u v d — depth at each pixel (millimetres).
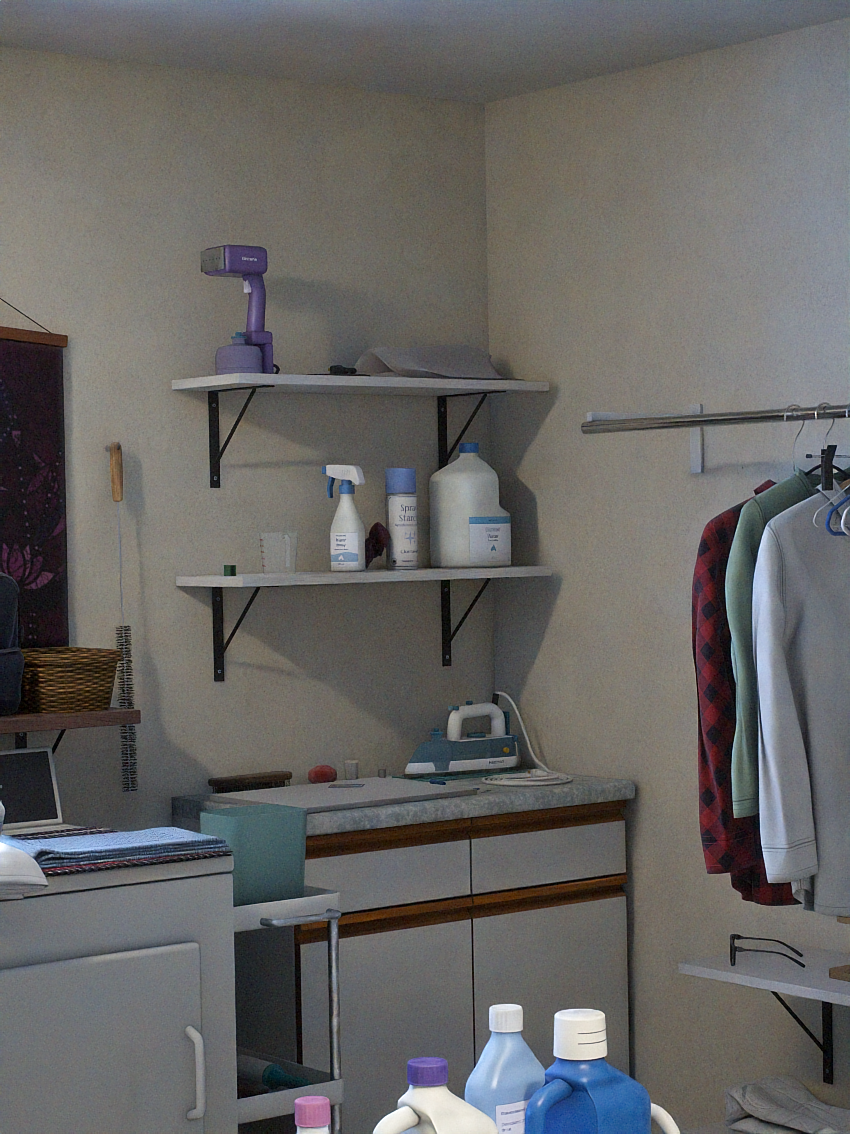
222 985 3974
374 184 5192
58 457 4699
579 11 4422
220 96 4948
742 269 4756
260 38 4613
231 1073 3986
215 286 4942
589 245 5114
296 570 5069
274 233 5032
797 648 4044
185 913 3929
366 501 5182
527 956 4876
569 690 5204
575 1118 2635
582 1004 4968
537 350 5258
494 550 5146
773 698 4001
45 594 4682
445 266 5313
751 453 4750
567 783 4989
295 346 5066
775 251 4684
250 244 4995
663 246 4934
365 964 4624
